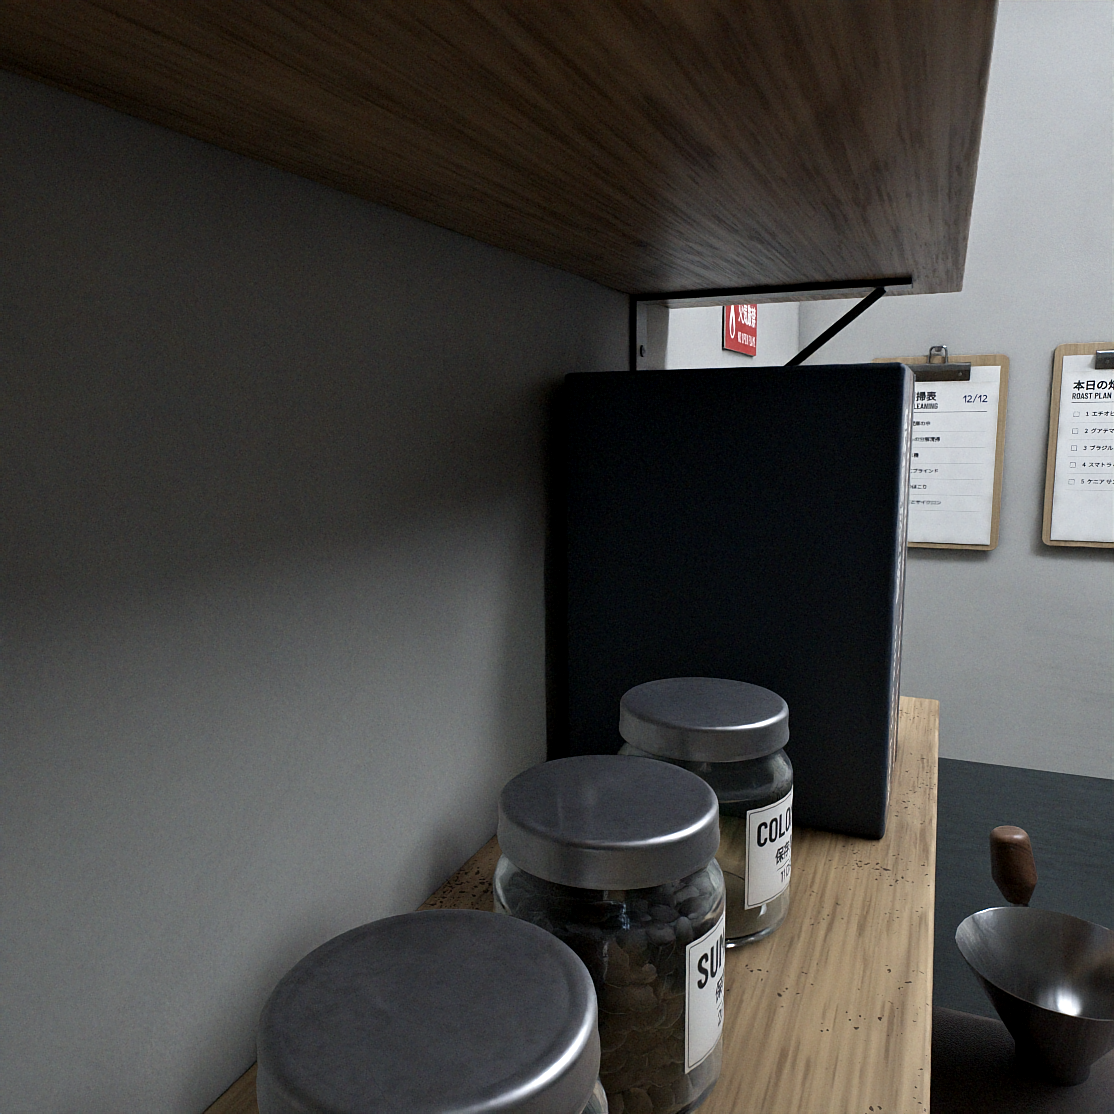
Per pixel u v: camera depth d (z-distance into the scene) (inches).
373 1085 6.29
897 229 15.27
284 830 11.85
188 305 9.93
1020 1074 18.14
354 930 8.12
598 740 19.25
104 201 8.89
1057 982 19.25
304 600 11.99
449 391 15.21
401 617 14.18
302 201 11.57
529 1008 7.07
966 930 19.33
